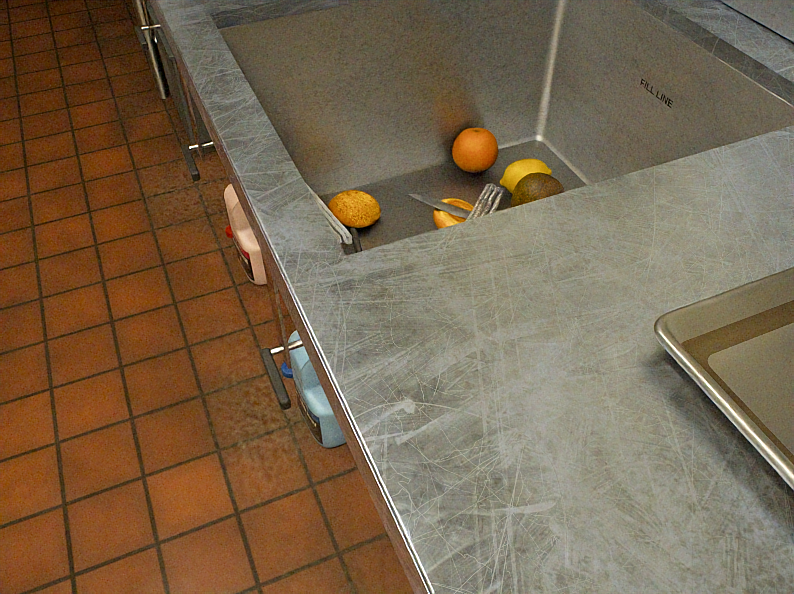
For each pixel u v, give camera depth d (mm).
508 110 1121
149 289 1792
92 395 1564
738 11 824
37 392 1571
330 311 501
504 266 531
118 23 2842
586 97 1038
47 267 1853
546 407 442
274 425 1504
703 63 814
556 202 584
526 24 1027
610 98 987
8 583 1276
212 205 2025
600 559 375
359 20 919
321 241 553
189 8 848
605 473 410
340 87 974
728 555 375
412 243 550
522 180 964
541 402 445
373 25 932
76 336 1685
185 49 776
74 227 1964
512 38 1033
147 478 1420
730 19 812
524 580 367
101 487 1407
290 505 1376
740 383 450
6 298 1775
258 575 1281
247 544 1322
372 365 467
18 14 2909
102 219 1987
